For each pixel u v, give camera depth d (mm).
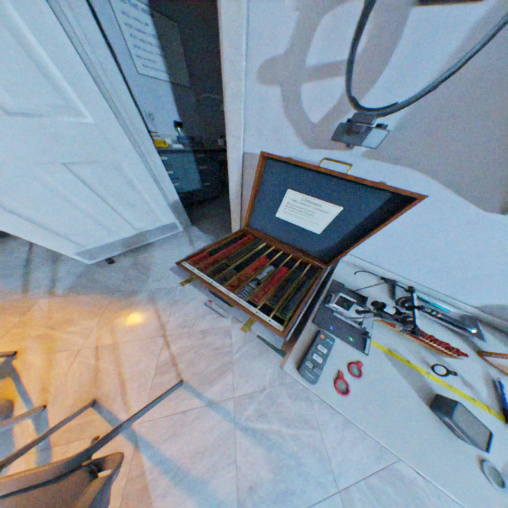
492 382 347
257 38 291
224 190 2681
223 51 323
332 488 589
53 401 648
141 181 1014
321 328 383
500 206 283
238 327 985
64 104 616
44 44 510
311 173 378
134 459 574
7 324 822
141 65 1200
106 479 295
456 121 241
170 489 540
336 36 242
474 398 318
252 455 620
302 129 362
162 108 1474
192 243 1523
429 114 250
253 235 617
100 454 571
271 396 761
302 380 299
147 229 1313
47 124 618
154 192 1129
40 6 468
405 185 335
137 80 1242
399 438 259
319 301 443
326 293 464
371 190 334
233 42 304
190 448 610
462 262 389
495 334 447
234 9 271
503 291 387
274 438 661
